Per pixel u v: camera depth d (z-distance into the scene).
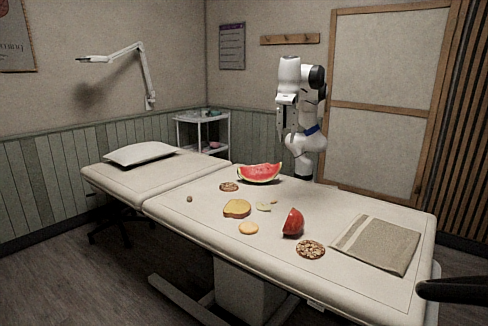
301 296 0.792
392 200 2.150
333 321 1.412
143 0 2.303
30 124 1.840
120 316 1.432
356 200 1.240
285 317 1.382
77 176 2.190
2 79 1.658
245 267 0.909
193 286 1.677
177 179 1.484
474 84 1.656
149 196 1.318
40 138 1.905
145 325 1.385
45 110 1.900
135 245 2.068
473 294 0.354
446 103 1.785
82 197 2.259
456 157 1.824
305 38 2.280
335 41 2.113
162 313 1.467
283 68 1.000
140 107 2.543
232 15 2.685
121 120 2.404
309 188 1.371
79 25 1.948
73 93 2.033
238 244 0.938
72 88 2.019
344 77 2.150
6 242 1.854
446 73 1.702
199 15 2.835
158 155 1.738
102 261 1.869
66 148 2.073
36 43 1.760
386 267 0.784
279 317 1.372
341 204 1.203
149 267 1.834
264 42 2.532
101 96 2.220
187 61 2.858
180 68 2.808
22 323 1.358
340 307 0.710
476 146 1.733
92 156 2.261
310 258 0.850
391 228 0.989
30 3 1.684
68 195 2.158
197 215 1.118
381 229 0.987
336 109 2.264
